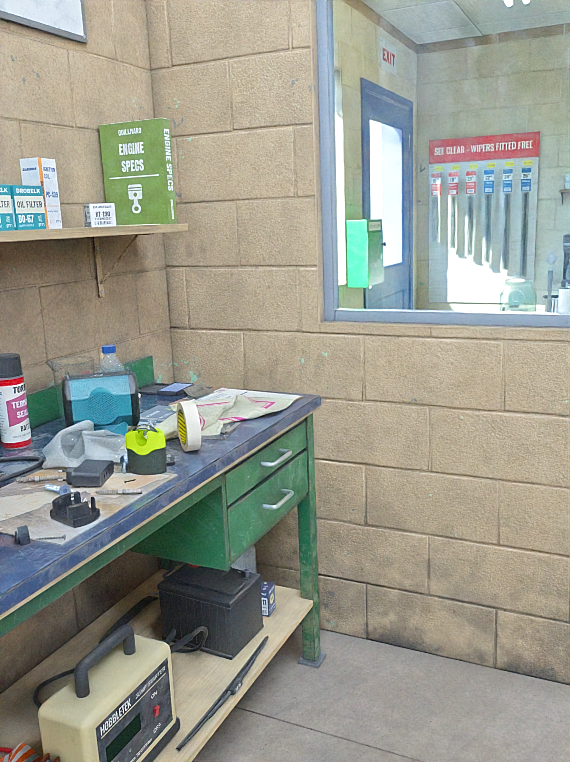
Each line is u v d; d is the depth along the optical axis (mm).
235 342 2282
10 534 1186
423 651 2240
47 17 1786
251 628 1948
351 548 2267
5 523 1228
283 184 2093
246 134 2108
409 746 1848
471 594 2125
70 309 1944
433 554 2149
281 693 2074
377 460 2160
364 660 2212
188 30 2114
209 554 1666
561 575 1995
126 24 2084
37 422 1828
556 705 1979
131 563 2267
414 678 2117
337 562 2300
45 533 1181
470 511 2069
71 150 1910
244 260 2203
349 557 2277
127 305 2169
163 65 2175
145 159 1944
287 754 1837
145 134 1926
